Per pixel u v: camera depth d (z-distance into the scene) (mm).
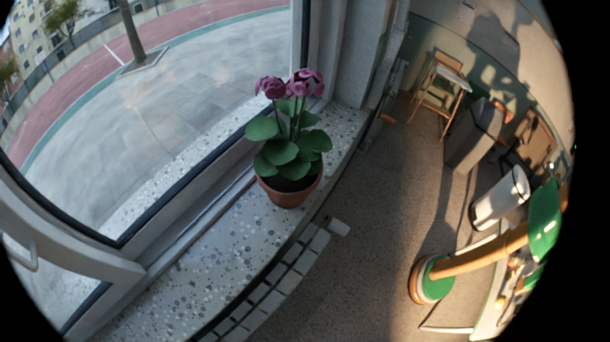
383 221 1172
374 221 1182
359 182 1420
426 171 1430
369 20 353
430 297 567
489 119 899
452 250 861
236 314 339
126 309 156
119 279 156
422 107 2115
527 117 673
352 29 397
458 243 881
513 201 503
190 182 297
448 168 1419
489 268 541
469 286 546
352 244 1084
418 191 1302
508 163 1242
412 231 1074
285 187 282
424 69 1838
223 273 253
